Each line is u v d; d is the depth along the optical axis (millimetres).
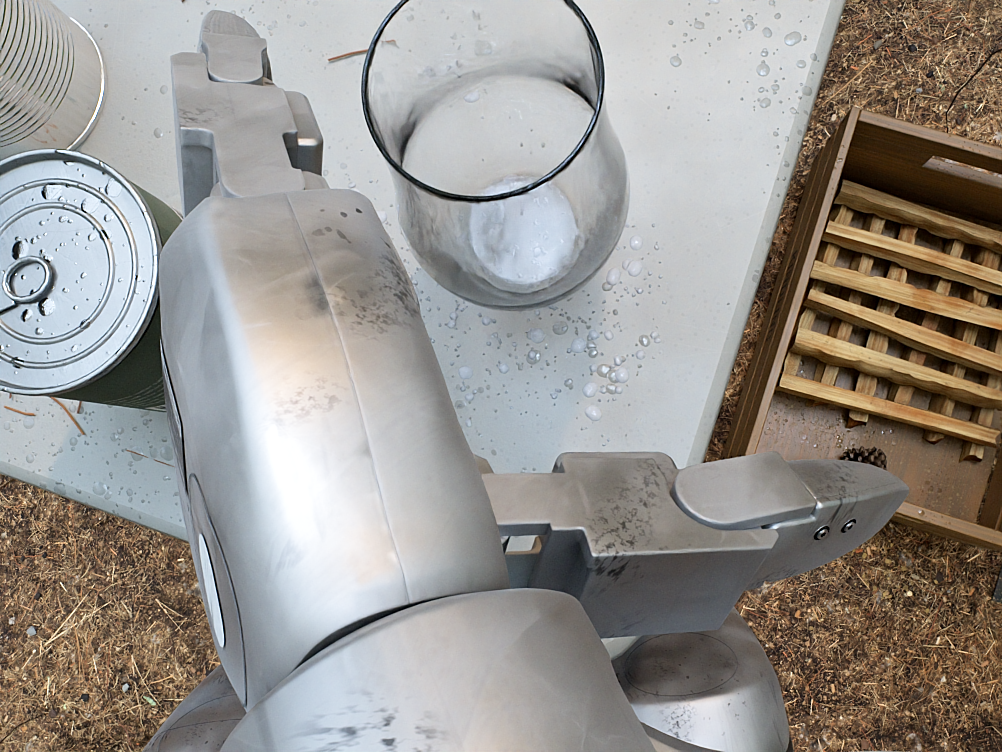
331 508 110
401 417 119
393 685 94
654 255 349
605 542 138
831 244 1012
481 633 100
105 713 1108
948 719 1013
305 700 96
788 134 348
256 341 116
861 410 975
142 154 373
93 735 1107
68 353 253
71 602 1125
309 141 164
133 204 255
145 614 1114
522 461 346
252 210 133
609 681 104
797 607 1040
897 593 1030
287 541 109
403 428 118
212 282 123
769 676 388
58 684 1117
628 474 150
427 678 95
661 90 354
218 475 116
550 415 347
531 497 142
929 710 1015
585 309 349
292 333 118
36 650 1124
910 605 1028
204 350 121
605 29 359
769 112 349
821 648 1033
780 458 162
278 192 143
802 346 978
